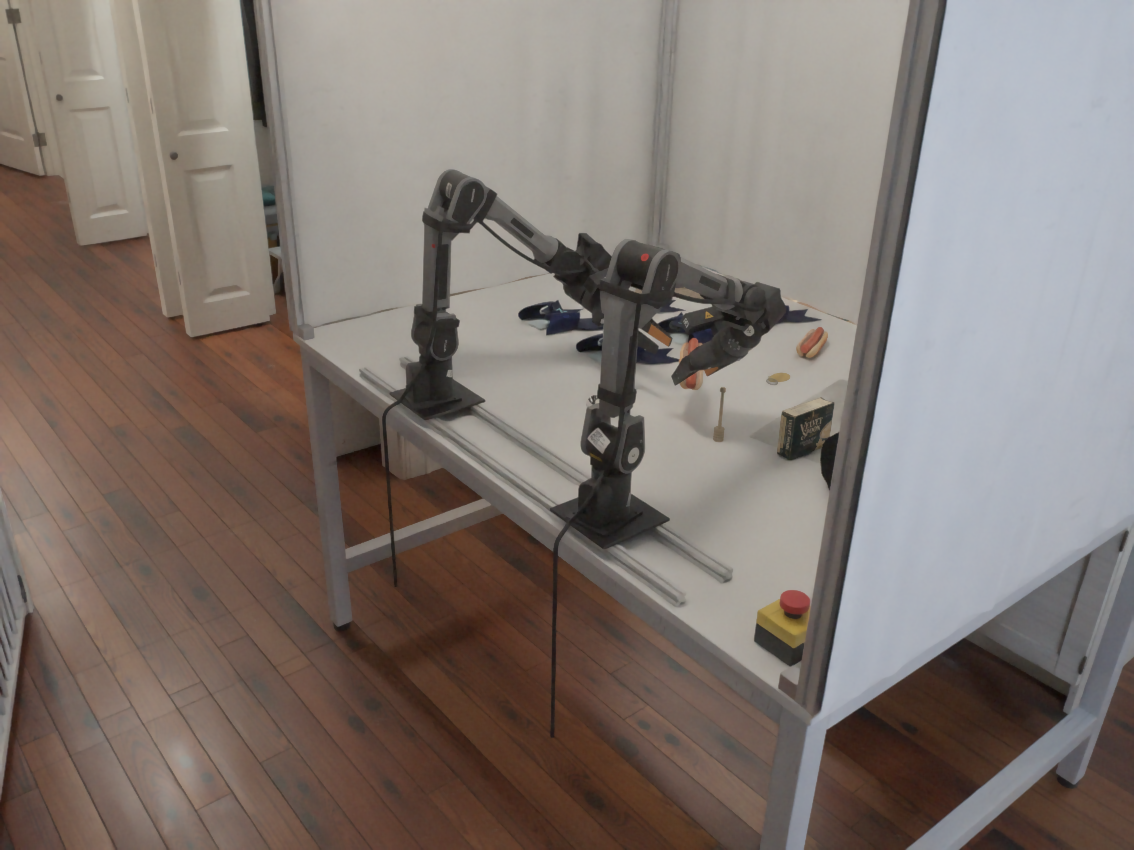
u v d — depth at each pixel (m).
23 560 2.958
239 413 3.828
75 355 4.276
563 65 2.525
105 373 4.122
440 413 1.928
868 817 2.184
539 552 3.052
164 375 4.116
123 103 5.401
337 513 2.544
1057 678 2.541
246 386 4.039
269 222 4.918
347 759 2.302
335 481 2.503
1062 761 2.256
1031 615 2.466
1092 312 1.304
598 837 2.124
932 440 1.164
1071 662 2.406
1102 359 1.383
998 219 1.061
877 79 2.232
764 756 2.336
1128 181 1.225
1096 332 1.348
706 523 1.651
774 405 2.047
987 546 1.393
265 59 2.050
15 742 2.323
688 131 2.732
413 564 2.983
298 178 2.208
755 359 2.253
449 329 1.897
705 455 1.855
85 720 2.391
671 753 2.339
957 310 1.088
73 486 3.333
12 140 6.981
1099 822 2.182
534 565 2.992
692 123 2.711
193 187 4.196
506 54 2.409
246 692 2.488
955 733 2.413
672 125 2.776
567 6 2.467
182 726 2.381
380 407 2.079
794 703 1.284
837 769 2.305
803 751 1.312
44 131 6.852
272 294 4.702
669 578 1.515
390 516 2.030
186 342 4.423
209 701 2.458
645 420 1.976
